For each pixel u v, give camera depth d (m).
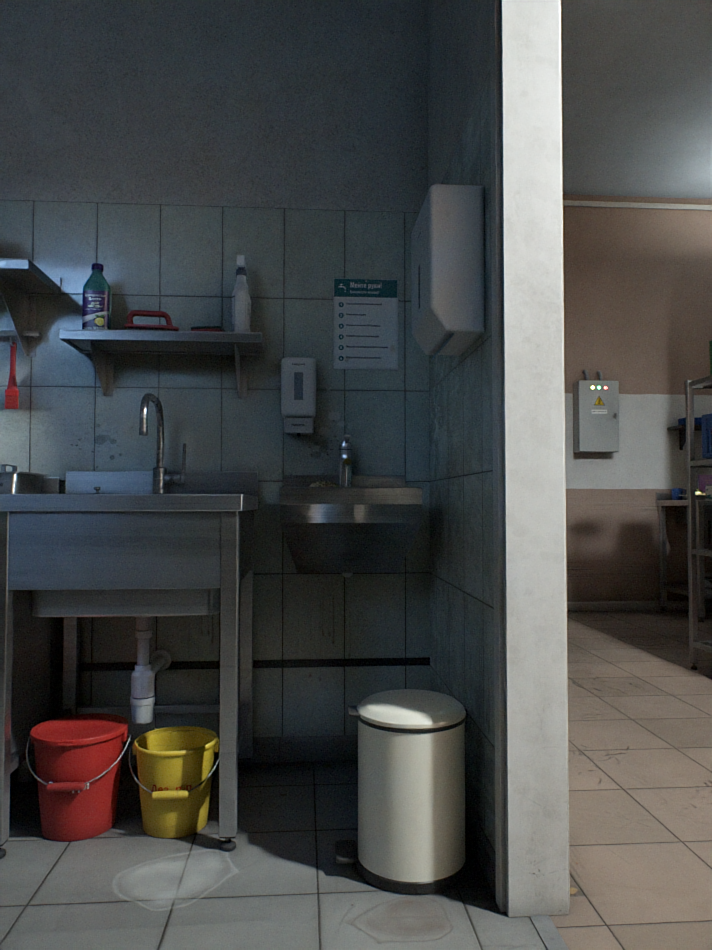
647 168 5.292
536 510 1.497
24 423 2.320
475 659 1.756
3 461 2.310
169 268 2.372
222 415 2.368
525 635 1.486
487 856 1.605
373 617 2.381
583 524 5.645
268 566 2.362
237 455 2.367
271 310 2.393
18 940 1.387
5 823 1.715
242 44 2.418
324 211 2.418
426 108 2.458
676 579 5.686
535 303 1.513
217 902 1.518
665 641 4.381
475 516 1.760
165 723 2.319
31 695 2.070
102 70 2.379
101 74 2.379
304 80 2.429
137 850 1.745
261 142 2.411
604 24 3.701
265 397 2.381
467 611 1.843
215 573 1.761
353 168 2.431
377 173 2.437
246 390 2.374
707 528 3.532
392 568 2.179
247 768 2.272
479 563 1.719
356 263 2.420
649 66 4.057
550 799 1.477
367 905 1.507
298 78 2.428
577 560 5.631
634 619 5.209
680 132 4.779
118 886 1.581
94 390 2.340
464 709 1.661
